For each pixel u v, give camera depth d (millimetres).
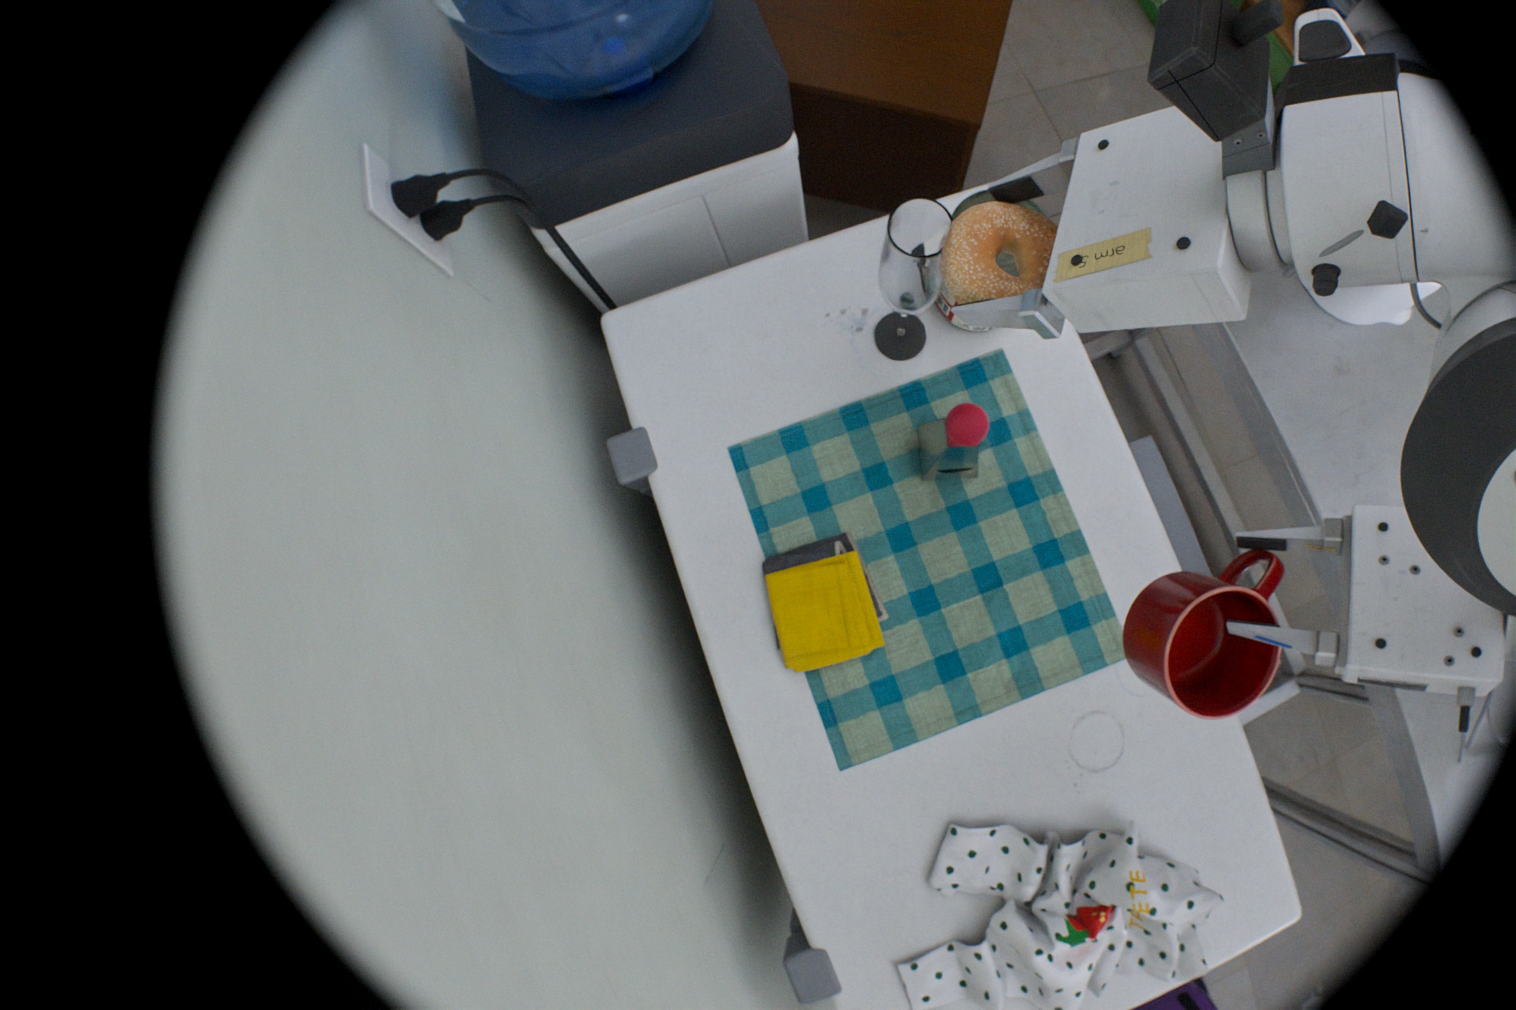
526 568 505
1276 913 572
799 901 580
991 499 645
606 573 676
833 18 1104
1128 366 1561
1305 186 216
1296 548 394
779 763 602
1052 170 354
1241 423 1537
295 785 221
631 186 630
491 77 592
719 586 630
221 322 256
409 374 425
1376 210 201
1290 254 249
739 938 631
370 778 267
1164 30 203
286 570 262
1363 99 198
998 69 1714
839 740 605
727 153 636
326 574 288
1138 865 527
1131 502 646
